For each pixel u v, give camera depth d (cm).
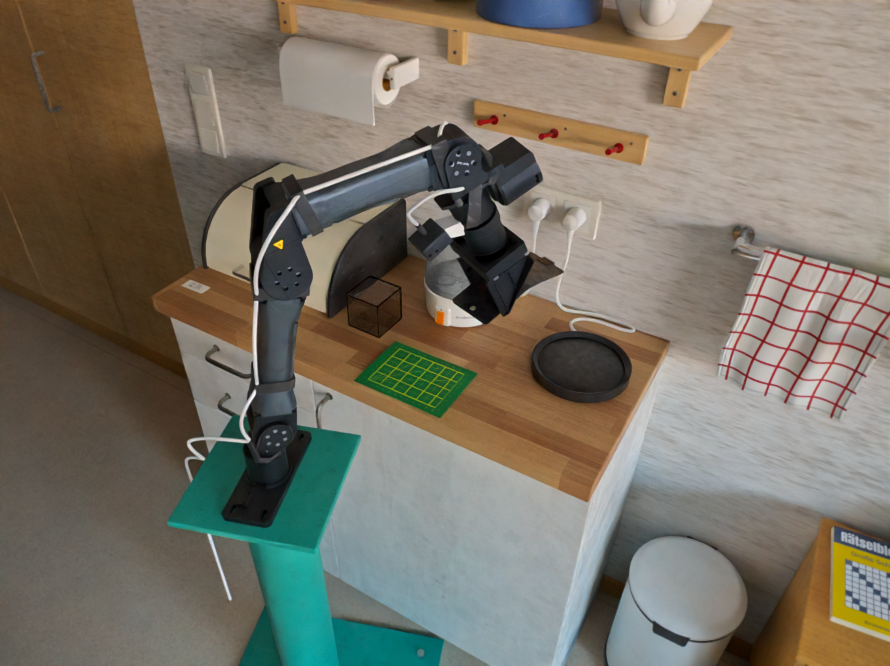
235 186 151.5
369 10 107.2
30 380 249.5
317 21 137.5
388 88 129.8
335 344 131.6
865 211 103.8
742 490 144.4
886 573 123.3
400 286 147.6
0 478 213.0
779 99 101.9
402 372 125.0
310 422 142.7
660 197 119.9
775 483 139.1
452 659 170.1
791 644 123.4
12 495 207.9
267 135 161.8
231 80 158.4
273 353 89.6
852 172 101.9
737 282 120.7
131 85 178.3
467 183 84.7
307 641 126.7
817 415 126.1
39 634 173.0
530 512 120.5
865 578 122.4
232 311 139.6
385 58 125.0
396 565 156.3
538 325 137.3
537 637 141.4
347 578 173.4
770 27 97.6
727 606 141.4
